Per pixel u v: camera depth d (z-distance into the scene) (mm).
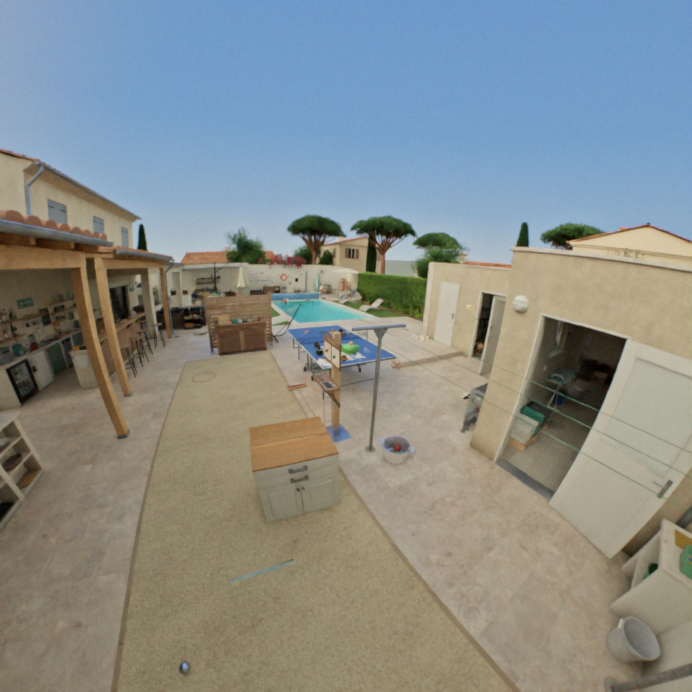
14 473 1263
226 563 1480
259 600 1255
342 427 3589
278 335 7835
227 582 1329
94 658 551
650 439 1243
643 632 661
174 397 3811
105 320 3010
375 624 1181
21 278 2789
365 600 1357
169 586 1153
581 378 5820
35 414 2364
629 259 1364
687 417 993
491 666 836
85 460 1984
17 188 2376
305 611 1236
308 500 2080
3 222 607
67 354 4013
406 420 3866
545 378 3886
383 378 5374
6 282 2406
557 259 1965
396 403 4374
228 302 6060
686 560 665
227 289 17176
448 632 1097
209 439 2958
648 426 1272
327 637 1073
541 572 1419
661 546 862
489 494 2384
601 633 827
